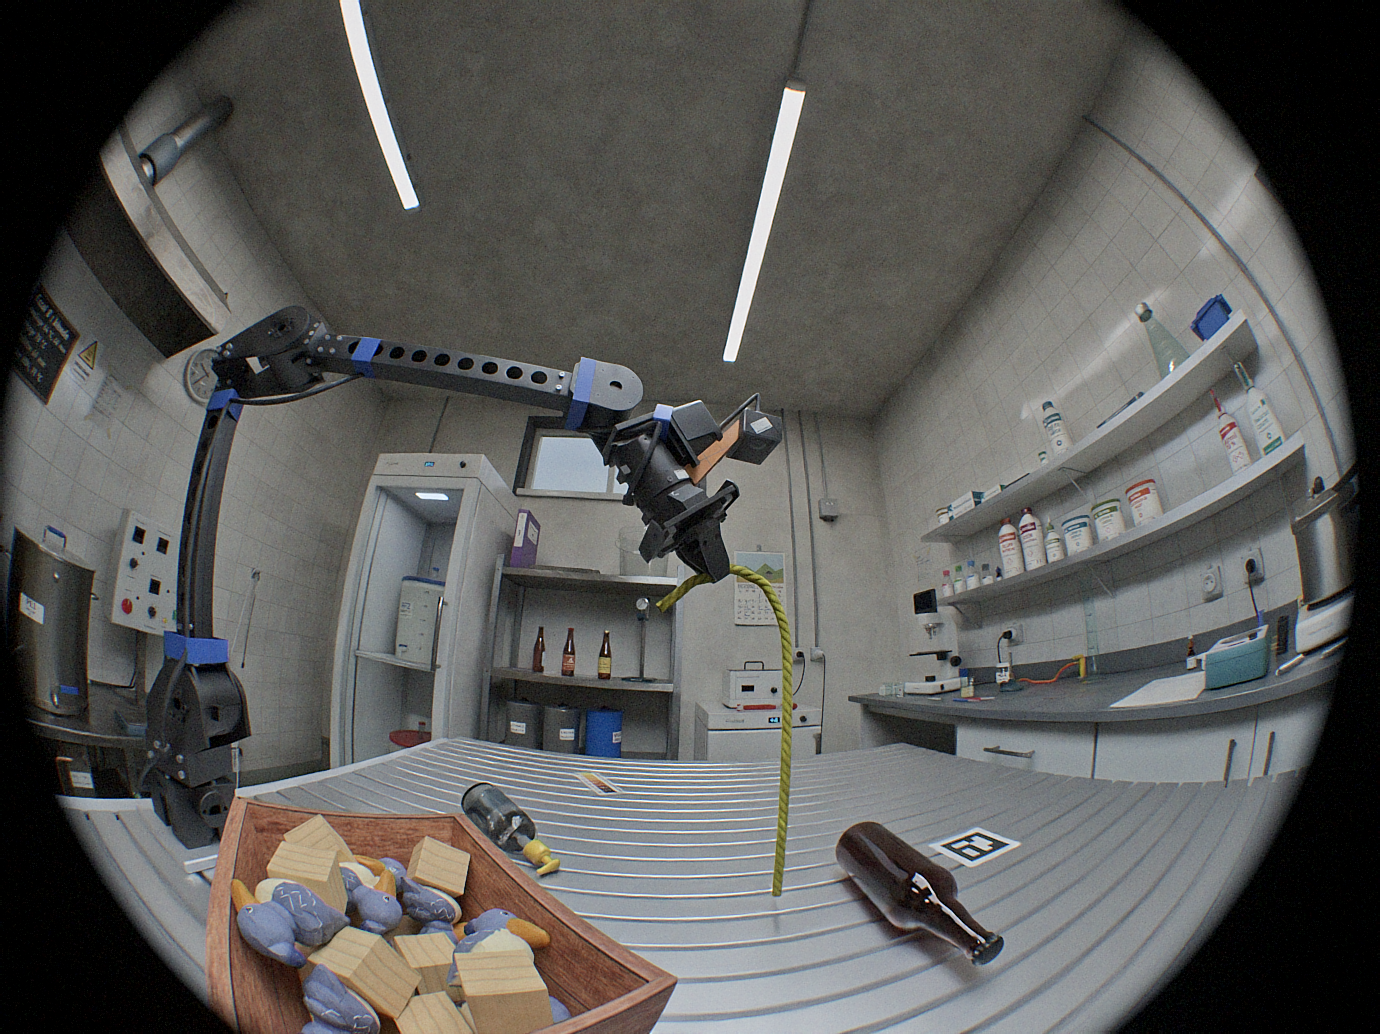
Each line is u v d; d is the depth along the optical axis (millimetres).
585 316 1929
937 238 1277
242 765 992
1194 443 489
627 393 414
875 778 710
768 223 1311
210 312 620
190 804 107
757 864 393
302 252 1207
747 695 1680
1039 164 751
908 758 815
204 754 151
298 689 1584
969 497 1458
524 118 919
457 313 1838
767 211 1259
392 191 1083
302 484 1728
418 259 1462
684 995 158
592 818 537
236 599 1208
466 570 1592
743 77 796
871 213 1248
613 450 432
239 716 209
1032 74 407
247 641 1250
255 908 51
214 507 235
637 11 564
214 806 136
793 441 2590
